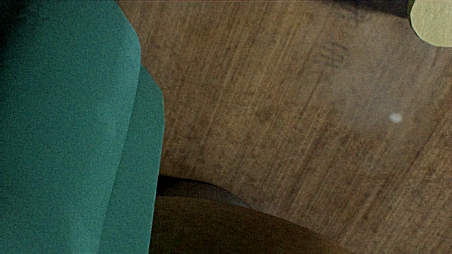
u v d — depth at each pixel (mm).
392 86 429
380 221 482
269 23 425
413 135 443
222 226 53
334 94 440
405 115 437
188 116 471
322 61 430
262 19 424
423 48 412
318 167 470
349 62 427
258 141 470
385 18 408
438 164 449
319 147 462
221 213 55
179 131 479
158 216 53
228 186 494
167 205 56
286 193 487
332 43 422
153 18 440
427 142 443
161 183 506
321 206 486
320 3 411
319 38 423
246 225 54
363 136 451
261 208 498
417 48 413
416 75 422
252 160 479
